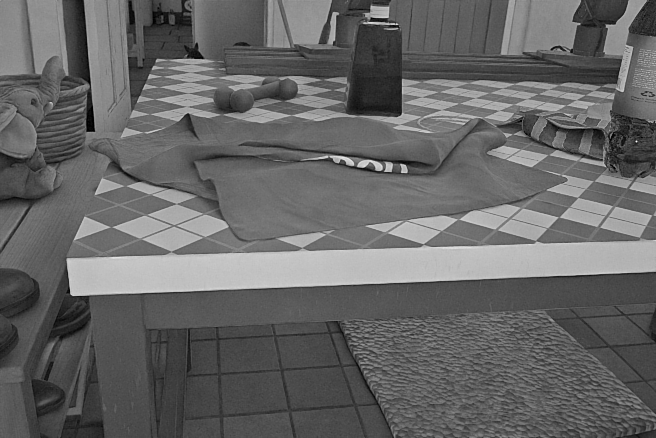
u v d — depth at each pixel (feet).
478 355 5.301
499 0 12.505
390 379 4.886
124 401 1.596
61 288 3.166
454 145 2.181
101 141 2.130
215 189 1.810
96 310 1.483
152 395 1.687
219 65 3.979
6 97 3.926
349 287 1.584
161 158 1.881
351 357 5.237
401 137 2.251
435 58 4.095
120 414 1.610
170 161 1.902
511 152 2.403
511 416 4.557
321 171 1.937
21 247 3.456
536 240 1.617
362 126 2.199
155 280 1.445
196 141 2.288
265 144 2.032
